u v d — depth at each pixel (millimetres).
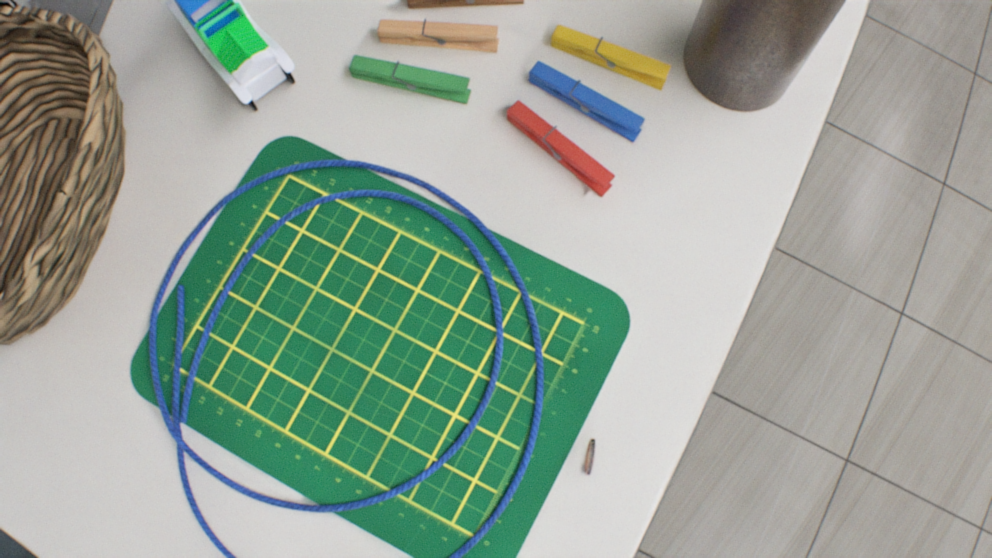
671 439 396
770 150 438
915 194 1398
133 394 402
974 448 1271
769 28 362
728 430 1285
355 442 393
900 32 1495
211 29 427
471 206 429
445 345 406
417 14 462
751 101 432
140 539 381
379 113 445
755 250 422
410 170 435
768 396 1299
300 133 441
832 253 1367
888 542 1232
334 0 466
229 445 392
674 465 393
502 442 393
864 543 1232
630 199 430
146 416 399
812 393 1300
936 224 1382
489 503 385
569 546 382
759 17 358
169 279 416
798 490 1257
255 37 425
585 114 443
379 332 408
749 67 398
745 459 1272
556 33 444
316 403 398
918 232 1378
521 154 437
